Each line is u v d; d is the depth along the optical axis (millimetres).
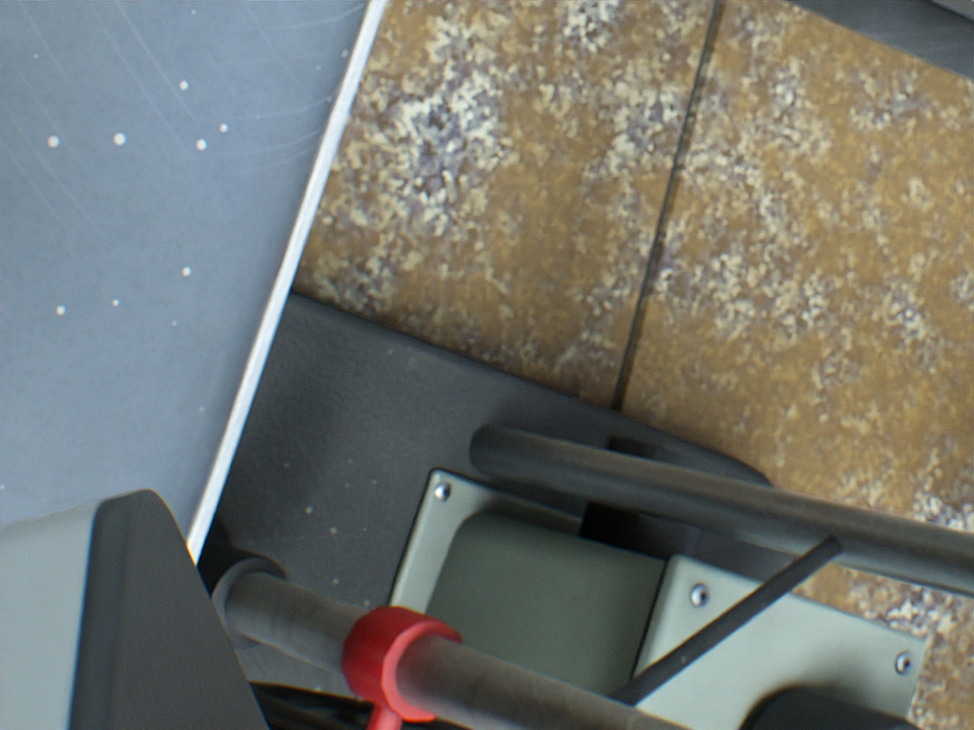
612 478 962
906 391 1282
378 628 805
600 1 1166
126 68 465
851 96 1261
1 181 449
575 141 1157
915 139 1288
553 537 992
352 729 700
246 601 880
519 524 1017
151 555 98
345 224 1082
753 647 919
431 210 1108
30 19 453
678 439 1118
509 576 993
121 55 464
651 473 947
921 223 1290
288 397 995
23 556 96
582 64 1160
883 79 1275
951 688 1300
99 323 461
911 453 1284
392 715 803
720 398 1208
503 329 1131
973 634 1310
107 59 462
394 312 1096
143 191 466
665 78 1189
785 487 1232
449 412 1041
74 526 97
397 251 1097
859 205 1264
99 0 462
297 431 997
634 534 1006
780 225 1232
